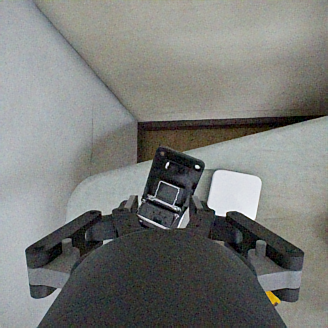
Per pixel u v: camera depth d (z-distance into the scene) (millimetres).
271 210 317
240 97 862
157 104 947
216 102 916
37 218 440
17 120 390
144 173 352
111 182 360
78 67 594
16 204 388
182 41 535
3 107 362
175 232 69
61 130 518
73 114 570
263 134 331
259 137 329
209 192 329
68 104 547
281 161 320
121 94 848
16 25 388
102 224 150
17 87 390
